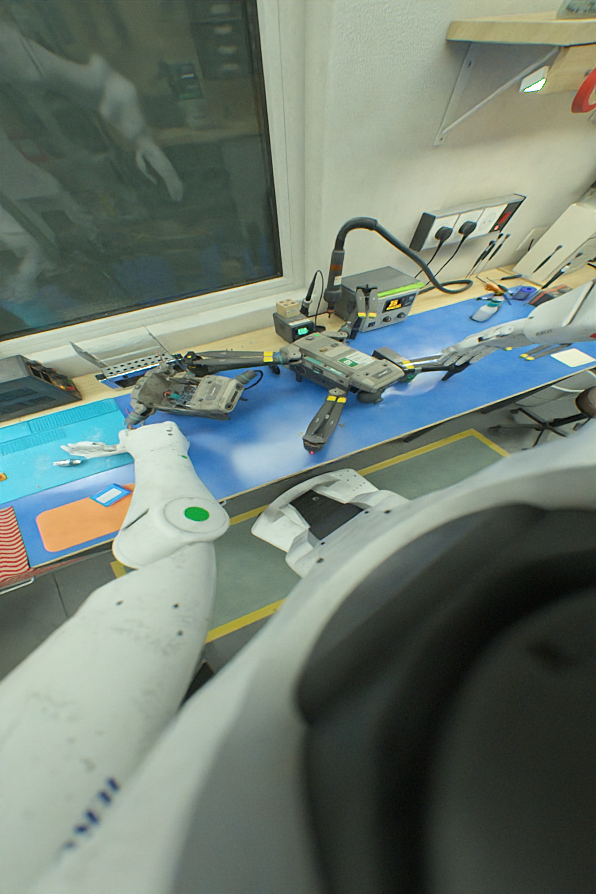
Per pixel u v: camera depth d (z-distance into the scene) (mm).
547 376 735
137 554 236
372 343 822
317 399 715
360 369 540
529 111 540
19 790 80
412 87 441
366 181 555
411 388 726
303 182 560
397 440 1453
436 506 119
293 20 367
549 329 292
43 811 79
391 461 1388
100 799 87
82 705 104
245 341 845
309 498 797
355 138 479
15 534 552
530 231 896
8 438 673
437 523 121
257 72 410
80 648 127
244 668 77
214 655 1000
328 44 370
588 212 771
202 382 483
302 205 603
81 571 1159
